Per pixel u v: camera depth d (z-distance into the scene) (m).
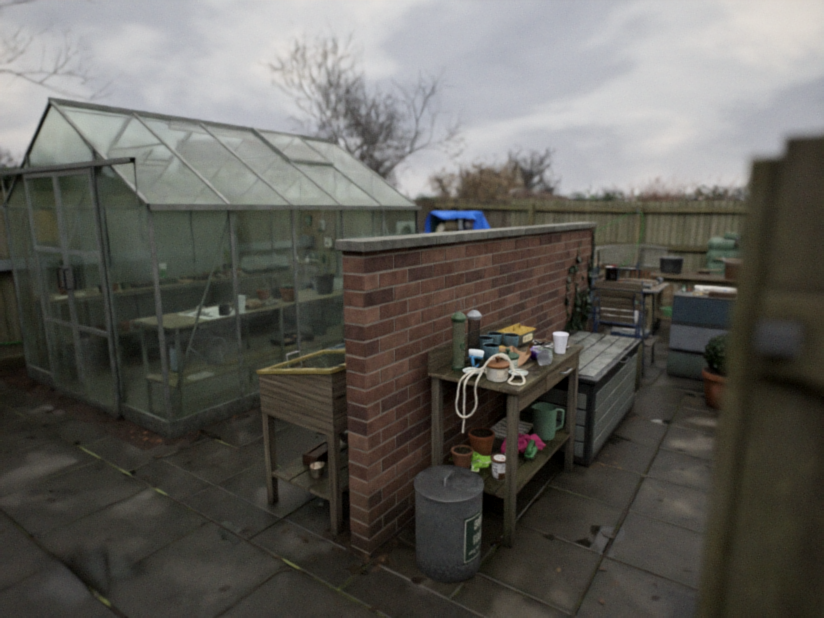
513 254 3.489
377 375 2.388
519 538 2.612
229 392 4.679
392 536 2.631
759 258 0.648
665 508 2.870
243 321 7.175
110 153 4.825
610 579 2.324
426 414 2.782
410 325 2.567
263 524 2.732
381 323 2.372
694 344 4.940
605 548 2.538
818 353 0.592
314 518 2.778
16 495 3.012
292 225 4.467
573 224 4.366
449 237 2.735
